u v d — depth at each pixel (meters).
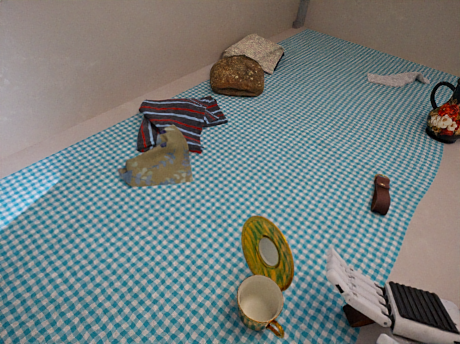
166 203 0.572
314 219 0.566
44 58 0.607
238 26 1.049
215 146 0.706
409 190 0.638
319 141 0.739
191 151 0.681
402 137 0.779
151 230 0.526
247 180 0.629
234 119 0.791
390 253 0.523
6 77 0.571
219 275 0.474
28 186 0.582
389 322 0.338
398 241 0.542
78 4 0.608
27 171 0.611
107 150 0.672
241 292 0.410
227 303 0.443
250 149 0.704
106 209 0.554
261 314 0.428
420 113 0.873
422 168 0.694
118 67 0.751
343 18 1.246
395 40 1.163
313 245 0.525
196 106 0.739
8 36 0.542
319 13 1.300
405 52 1.161
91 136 0.704
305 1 1.284
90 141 0.691
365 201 0.608
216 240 0.520
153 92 0.872
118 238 0.511
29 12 0.549
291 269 0.401
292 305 0.447
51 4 0.571
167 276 0.467
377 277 0.489
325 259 0.507
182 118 0.723
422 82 1.012
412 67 1.108
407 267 0.509
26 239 0.499
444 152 0.749
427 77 1.052
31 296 0.433
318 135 0.756
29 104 0.627
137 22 0.732
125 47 0.740
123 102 0.816
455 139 0.754
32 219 0.528
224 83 0.842
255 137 0.739
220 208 0.570
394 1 1.103
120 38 0.717
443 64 1.101
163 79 0.891
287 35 1.279
